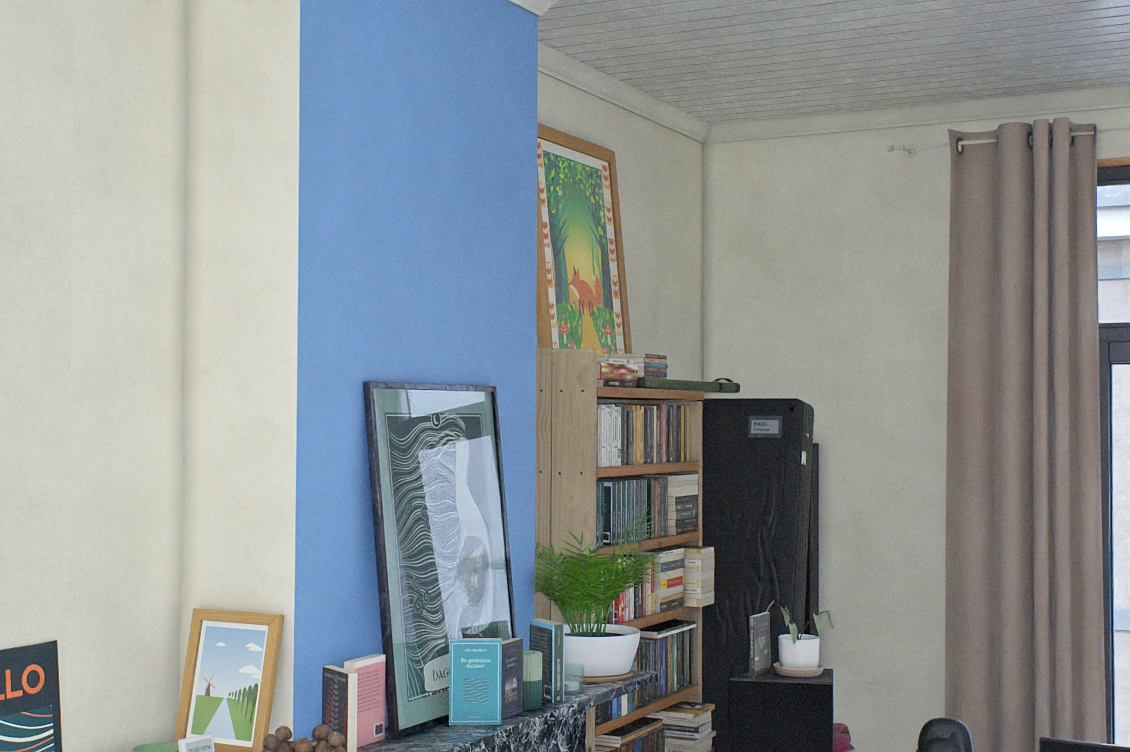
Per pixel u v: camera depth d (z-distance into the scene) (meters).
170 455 2.966
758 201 5.378
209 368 2.973
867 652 5.158
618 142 4.827
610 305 4.616
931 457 5.074
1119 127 4.829
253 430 2.919
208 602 2.959
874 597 5.151
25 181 2.646
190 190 3.006
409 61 3.229
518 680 3.267
